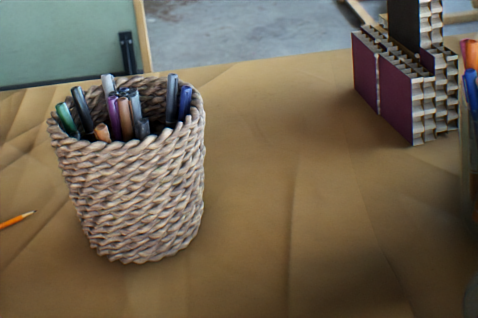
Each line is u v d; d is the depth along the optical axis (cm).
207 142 99.3
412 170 86.1
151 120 84.9
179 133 71.7
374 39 102.5
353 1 409.5
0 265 78.7
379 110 100.7
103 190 72.0
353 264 70.6
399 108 93.3
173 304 69.4
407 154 89.6
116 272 75.1
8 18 329.7
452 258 70.4
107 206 72.3
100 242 75.8
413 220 76.9
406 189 82.5
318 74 115.9
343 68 116.9
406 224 76.4
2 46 333.8
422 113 90.1
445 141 91.4
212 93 114.3
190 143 73.5
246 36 389.4
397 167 87.1
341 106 104.3
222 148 97.1
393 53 98.3
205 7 447.1
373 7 407.2
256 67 121.9
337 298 65.2
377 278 67.1
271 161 92.3
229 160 93.9
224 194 86.4
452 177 83.6
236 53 367.9
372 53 98.5
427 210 78.3
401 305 61.7
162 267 74.9
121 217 73.0
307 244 75.4
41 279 75.5
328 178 86.8
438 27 93.6
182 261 75.4
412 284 67.7
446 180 83.2
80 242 80.9
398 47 100.2
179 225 74.9
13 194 92.7
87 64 336.8
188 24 420.6
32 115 115.1
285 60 123.2
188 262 75.1
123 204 72.1
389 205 80.0
